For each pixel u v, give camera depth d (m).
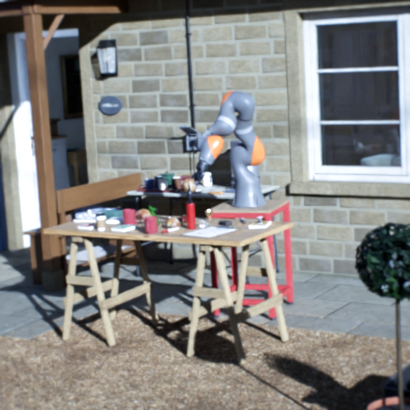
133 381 6.012
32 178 10.296
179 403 5.609
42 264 8.582
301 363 6.172
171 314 7.458
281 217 8.589
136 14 9.044
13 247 10.256
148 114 9.142
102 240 9.641
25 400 5.791
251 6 8.429
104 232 6.571
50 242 8.296
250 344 6.635
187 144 8.906
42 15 9.596
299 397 5.602
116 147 9.385
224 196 8.107
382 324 6.904
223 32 8.606
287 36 8.288
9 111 10.071
